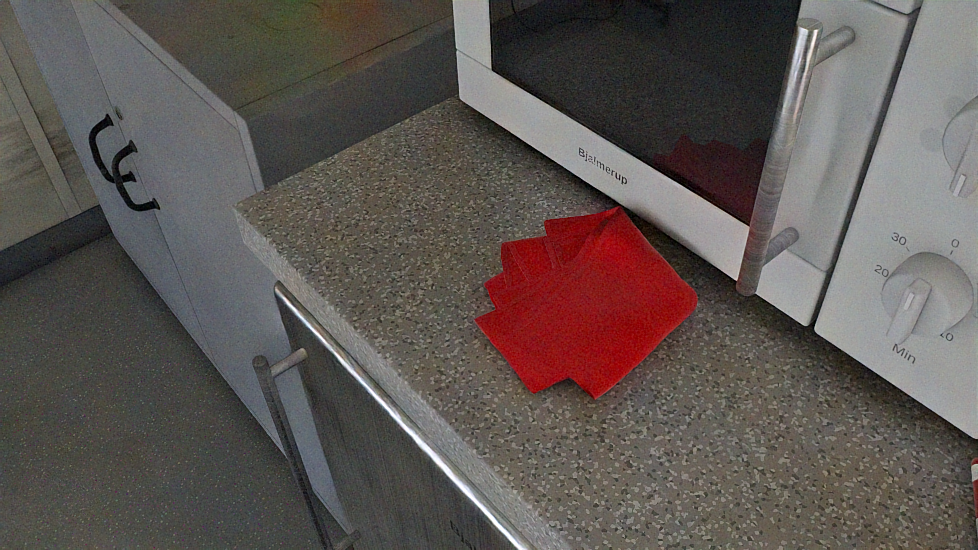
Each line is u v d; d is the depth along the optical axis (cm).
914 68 38.5
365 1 91.0
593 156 60.9
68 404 166.7
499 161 67.8
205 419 162.9
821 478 46.5
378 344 54.8
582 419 50.0
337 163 68.5
